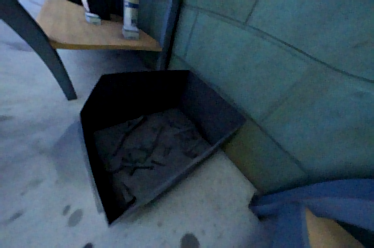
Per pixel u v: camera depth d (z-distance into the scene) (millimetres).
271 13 231
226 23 324
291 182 313
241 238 285
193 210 307
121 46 404
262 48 278
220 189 379
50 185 224
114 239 207
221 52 373
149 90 378
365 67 165
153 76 346
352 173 208
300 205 223
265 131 344
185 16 431
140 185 281
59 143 289
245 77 341
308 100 235
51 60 285
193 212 303
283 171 326
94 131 330
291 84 254
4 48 468
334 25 173
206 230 278
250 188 417
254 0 245
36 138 274
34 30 238
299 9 196
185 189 344
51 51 273
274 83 284
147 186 285
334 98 198
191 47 466
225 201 354
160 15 548
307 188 240
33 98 348
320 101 217
